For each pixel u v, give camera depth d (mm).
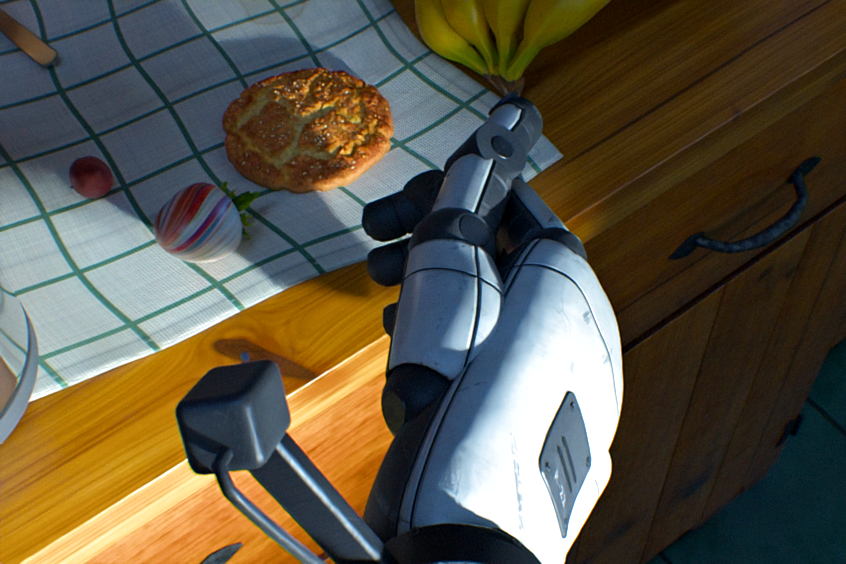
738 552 1450
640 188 641
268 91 665
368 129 644
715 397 1053
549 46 693
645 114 658
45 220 626
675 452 1093
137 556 599
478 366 370
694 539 1462
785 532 1463
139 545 593
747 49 686
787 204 839
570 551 1098
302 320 582
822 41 688
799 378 1195
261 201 628
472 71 683
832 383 1588
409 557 321
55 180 643
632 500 1112
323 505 284
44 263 608
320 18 714
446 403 361
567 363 389
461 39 661
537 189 628
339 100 656
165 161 648
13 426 544
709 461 1194
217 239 577
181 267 604
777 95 670
